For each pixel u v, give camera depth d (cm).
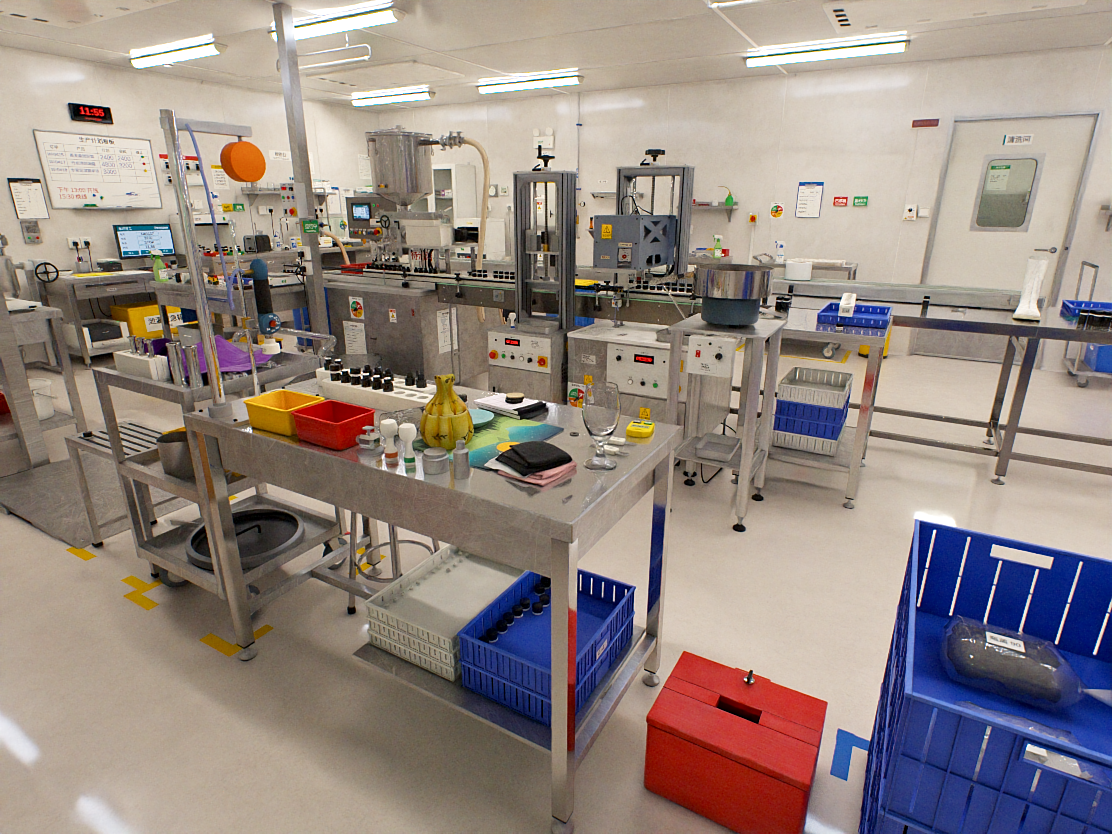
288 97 393.6
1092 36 441.7
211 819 141.7
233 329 488.8
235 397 449.6
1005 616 133.4
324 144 753.1
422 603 172.3
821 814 143.6
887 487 310.9
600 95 665.5
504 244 763.0
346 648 196.4
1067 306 326.2
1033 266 306.0
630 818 142.4
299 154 403.3
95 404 432.5
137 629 204.7
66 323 553.0
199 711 171.8
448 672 156.8
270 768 154.6
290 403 164.1
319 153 749.1
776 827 133.2
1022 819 93.8
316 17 406.0
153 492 296.0
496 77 594.6
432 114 777.5
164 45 480.2
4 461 336.7
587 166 694.6
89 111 539.9
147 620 209.1
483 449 143.0
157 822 141.0
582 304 358.8
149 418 405.0
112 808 144.2
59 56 516.6
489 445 145.4
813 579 234.0
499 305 388.1
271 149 694.9
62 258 542.7
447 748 160.5
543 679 140.1
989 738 84.9
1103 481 319.0
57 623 207.4
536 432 153.8
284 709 172.6
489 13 395.6
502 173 750.8
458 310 416.6
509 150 737.6
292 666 188.7
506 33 441.8
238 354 218.1
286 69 388.0
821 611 215.5
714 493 303.5
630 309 344.7
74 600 219.4
